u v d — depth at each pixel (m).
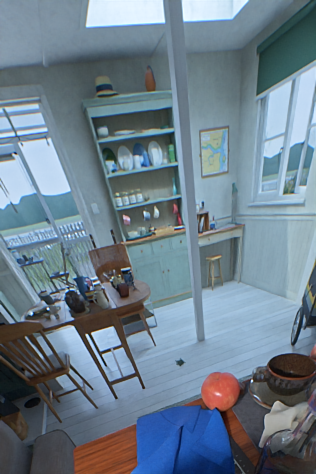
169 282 3.298
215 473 0.325
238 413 0.403
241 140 2.702
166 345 2.596
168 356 2.412
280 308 2.853
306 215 2.347
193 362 2.257
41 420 1.889
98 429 1.771
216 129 2.593
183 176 1.519
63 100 2.073
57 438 0.776
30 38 1.609
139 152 2.462
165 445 0.359
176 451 0.351
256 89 2.301
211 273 3.770
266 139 2.480
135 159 2.405
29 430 1.821
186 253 3.115
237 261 3.679
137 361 2.433
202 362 2.234
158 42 1.924
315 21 1.693
